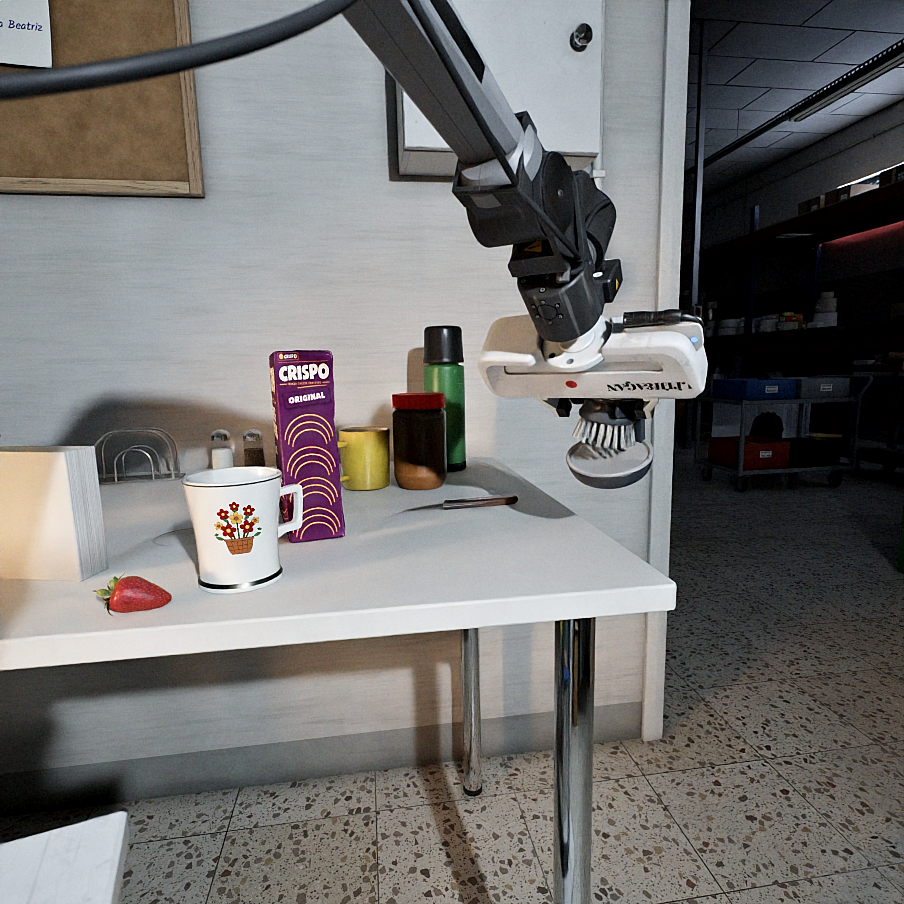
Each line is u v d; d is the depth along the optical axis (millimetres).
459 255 1197
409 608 475
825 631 1982
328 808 1233
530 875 1061
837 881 1036
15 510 544
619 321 484
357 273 1172
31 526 544
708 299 10656
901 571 2496
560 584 515
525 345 515
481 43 1001
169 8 1039
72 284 1096
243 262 1136
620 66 1189
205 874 1078
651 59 1197
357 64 1114
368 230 1162
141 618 463
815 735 1437
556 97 1034
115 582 477
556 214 386
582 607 499
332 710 1305
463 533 677
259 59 1087
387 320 1195
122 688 1226
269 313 1157
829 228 8191
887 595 2269
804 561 2667
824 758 1354
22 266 1079
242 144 1104
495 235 402
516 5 1000
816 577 2470
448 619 482
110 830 209
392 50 288
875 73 5491
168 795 1277
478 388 1245
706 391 9699
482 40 1000
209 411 1168
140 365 1135
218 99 1086
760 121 7824
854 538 2989
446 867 1082
